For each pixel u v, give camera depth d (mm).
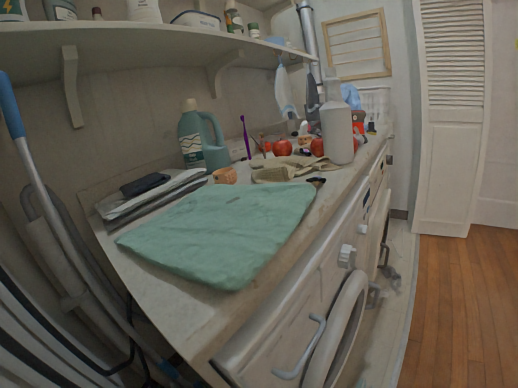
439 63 935
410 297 1013
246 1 894
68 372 245
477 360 570
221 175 513
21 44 205
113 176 599
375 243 776
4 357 132
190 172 558
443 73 949
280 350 248
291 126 1278
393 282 1151
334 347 371
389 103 1410
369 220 686
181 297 203
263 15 1067
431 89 1034
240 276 190
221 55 744
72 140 480
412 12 933
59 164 458
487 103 863
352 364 775
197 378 811
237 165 740
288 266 262
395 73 1275
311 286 298
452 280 1011
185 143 650
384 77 1338
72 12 302
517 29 674
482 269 985
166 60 626
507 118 952
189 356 147
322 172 503
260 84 1155
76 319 478
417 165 1437
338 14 1278
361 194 512
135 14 376
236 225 300
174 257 230
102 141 561
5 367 125
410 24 1004
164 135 749
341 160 525
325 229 375
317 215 330
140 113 653
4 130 315
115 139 597
